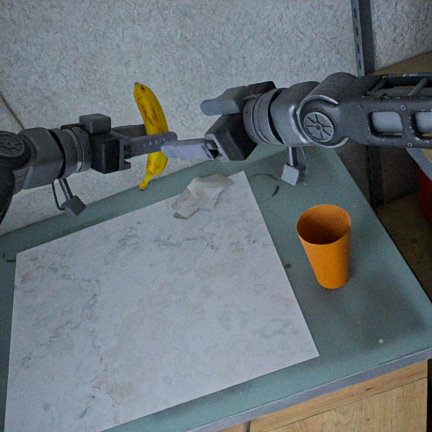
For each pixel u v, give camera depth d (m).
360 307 0.876
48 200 1.223
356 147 1.309
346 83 0.594
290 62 1.115
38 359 0.984
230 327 0.917
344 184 1.067
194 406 0.841
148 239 1.113
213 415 0.822
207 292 0.980
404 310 0.852
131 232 1.141
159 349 0.927
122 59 1.035
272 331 0.890
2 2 0.922
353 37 1.107
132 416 0.857
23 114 1.069
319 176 1.101
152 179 1.245
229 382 0.850
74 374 0.940
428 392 1.595
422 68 1.124
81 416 0.882
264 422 0.935
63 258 1.145
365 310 0.870
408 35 1.130
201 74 1.091
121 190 1.248
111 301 1.029
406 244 1.343
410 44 1.146
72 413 0.890
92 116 0.775
